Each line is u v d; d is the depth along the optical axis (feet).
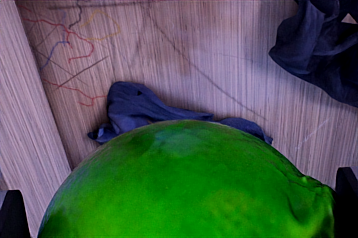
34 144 1.553
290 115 1.385
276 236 0.356
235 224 0.352
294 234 0.363
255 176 0.372
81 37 1.383
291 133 1.429
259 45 1.258
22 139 1.489
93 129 1.628
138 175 0.370
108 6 1.292
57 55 1.450
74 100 1.559
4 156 1.422
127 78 1.443
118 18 1.310
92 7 1.307
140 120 1.533
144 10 1.273
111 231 0.358
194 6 1.229
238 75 1.337
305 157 1.478
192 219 0.351
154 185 0.363
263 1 1.175
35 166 1.578
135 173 0.372
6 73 1.369
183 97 1.438
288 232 0.361
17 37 1.388
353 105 1.253
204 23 1.255
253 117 1.424
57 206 0.397
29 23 1.395
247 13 1.206
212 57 1.319
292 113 1.379
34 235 1.642
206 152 0.378
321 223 0.377
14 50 1.385
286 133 1.433
